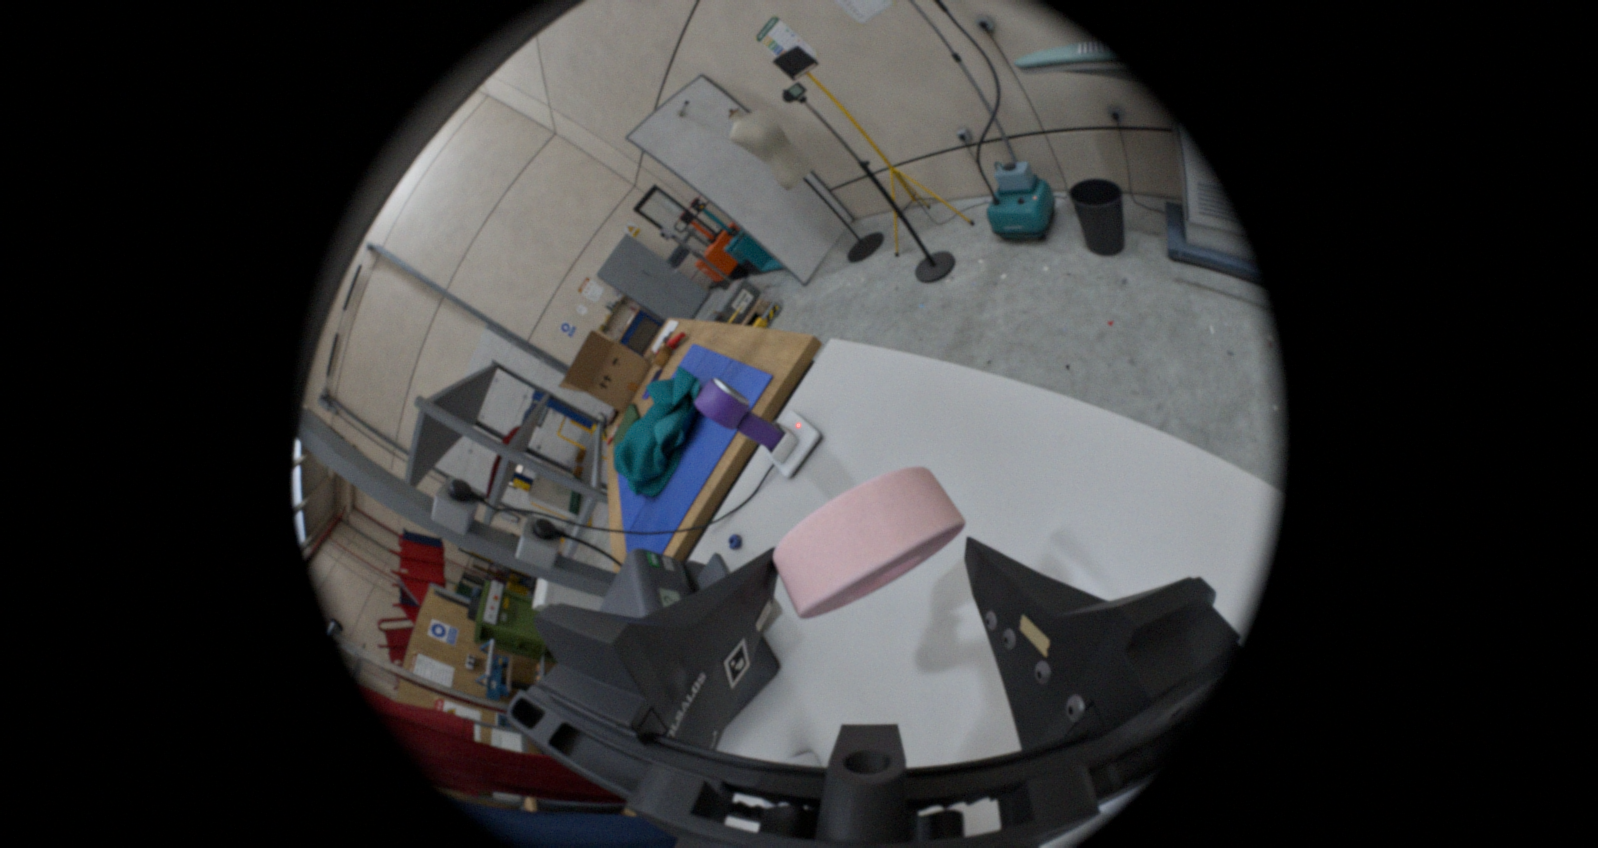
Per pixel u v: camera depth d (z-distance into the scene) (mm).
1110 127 617
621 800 384
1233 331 410
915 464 341
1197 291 551
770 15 955
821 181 2555
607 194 4293
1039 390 267
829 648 306
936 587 264
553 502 1236
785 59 1054
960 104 1121
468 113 2079
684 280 5209
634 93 2070
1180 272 619
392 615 4615
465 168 2640
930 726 197
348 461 199
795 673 316
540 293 4367
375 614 3963
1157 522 143
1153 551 138
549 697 52
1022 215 1153
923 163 1744
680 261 3291
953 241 1739
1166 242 674
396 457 3457
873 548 84
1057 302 1092
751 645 94
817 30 1002
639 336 5553
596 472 1356
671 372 1251
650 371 1599
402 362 3176
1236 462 370
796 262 2750
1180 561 116
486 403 4333
